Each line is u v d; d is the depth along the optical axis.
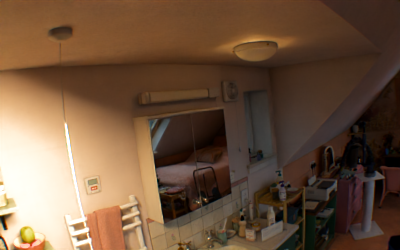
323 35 1.249
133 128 1.607
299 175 3.143
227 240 1.966
